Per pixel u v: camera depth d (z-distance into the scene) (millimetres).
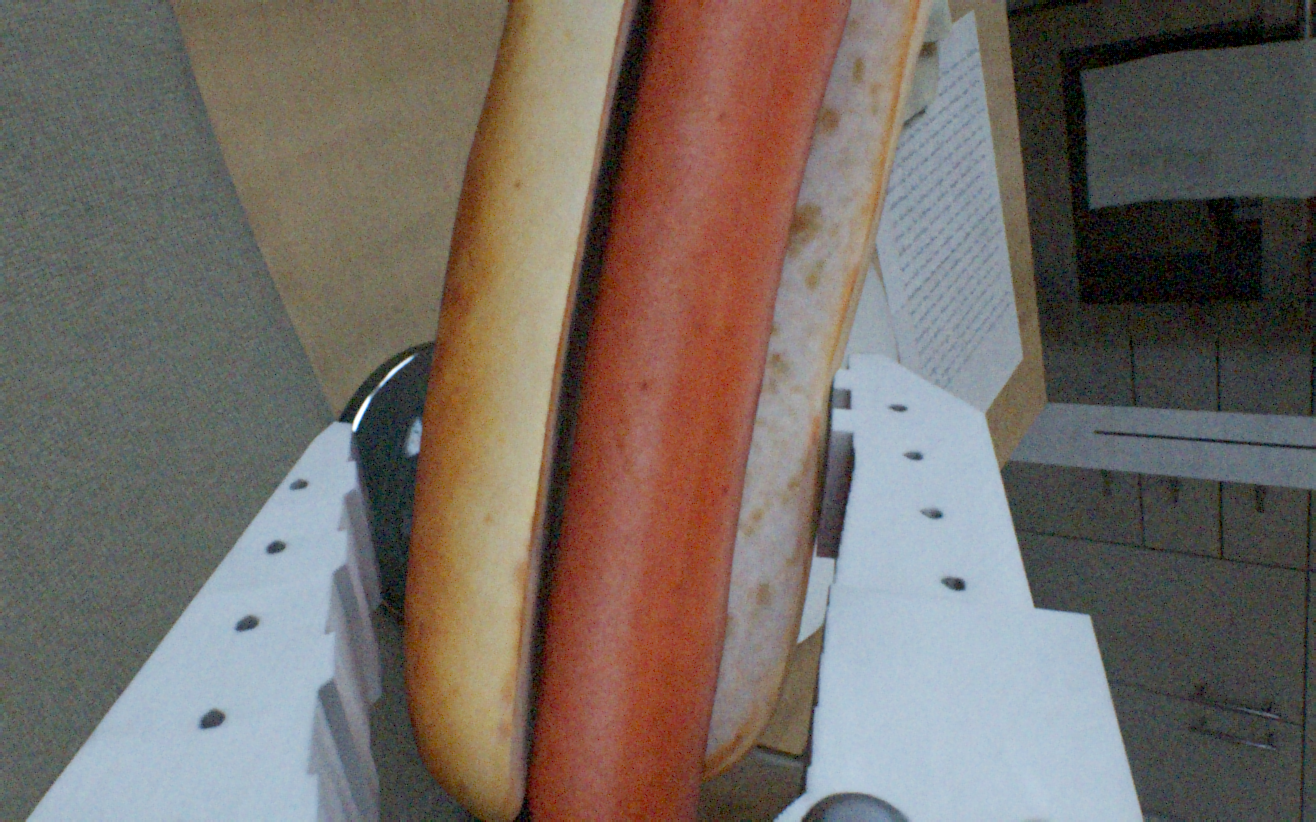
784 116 90
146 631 168
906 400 106
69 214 153
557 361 89
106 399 159
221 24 172
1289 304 1549
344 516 91
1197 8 1429
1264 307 1573
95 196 156
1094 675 58
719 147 89
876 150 104
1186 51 1407
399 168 203
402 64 201
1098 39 1529
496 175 90
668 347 92
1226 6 1406
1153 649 2081
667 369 92
